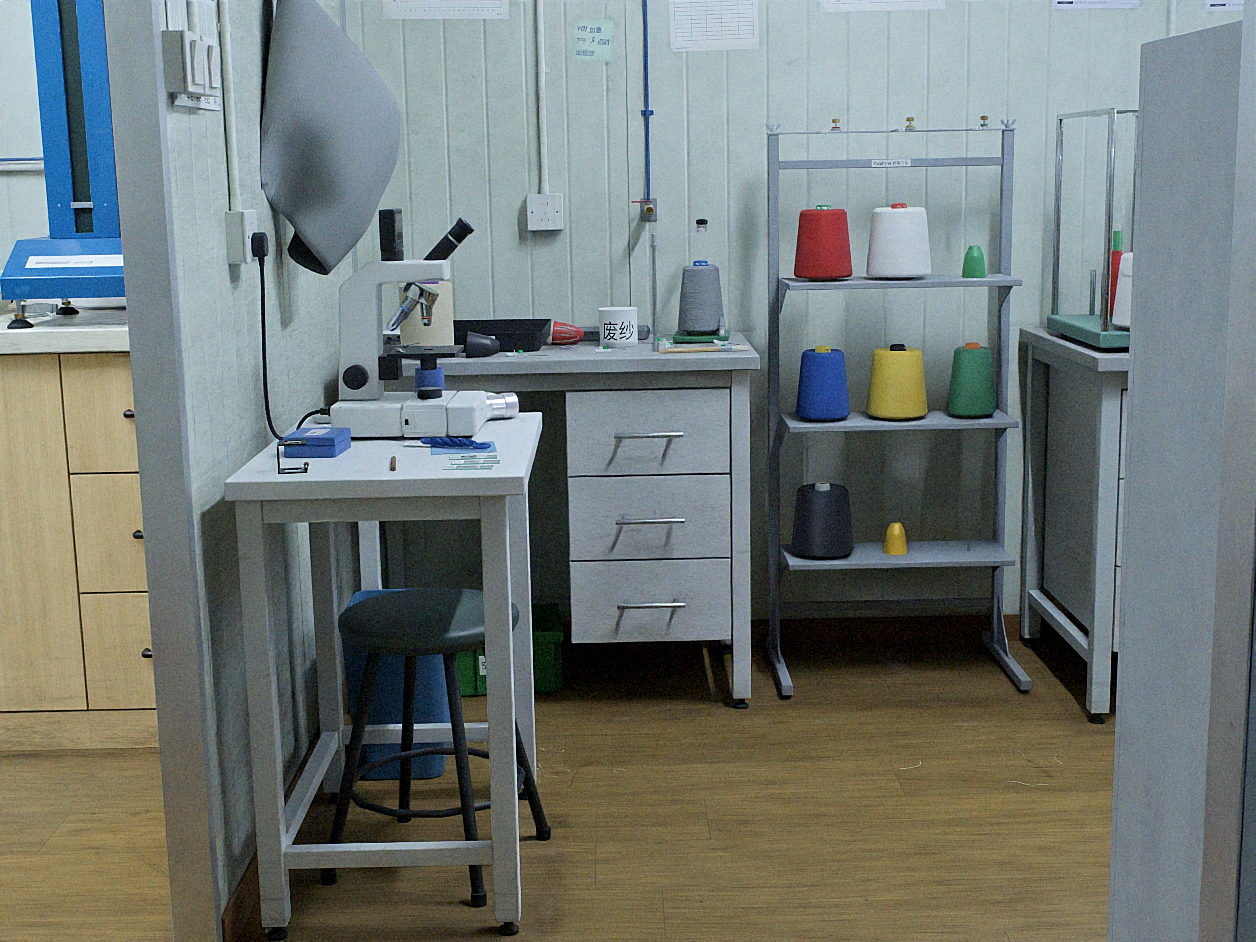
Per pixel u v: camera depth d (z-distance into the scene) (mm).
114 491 3369
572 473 3543
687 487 3551
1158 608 1725
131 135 2259
